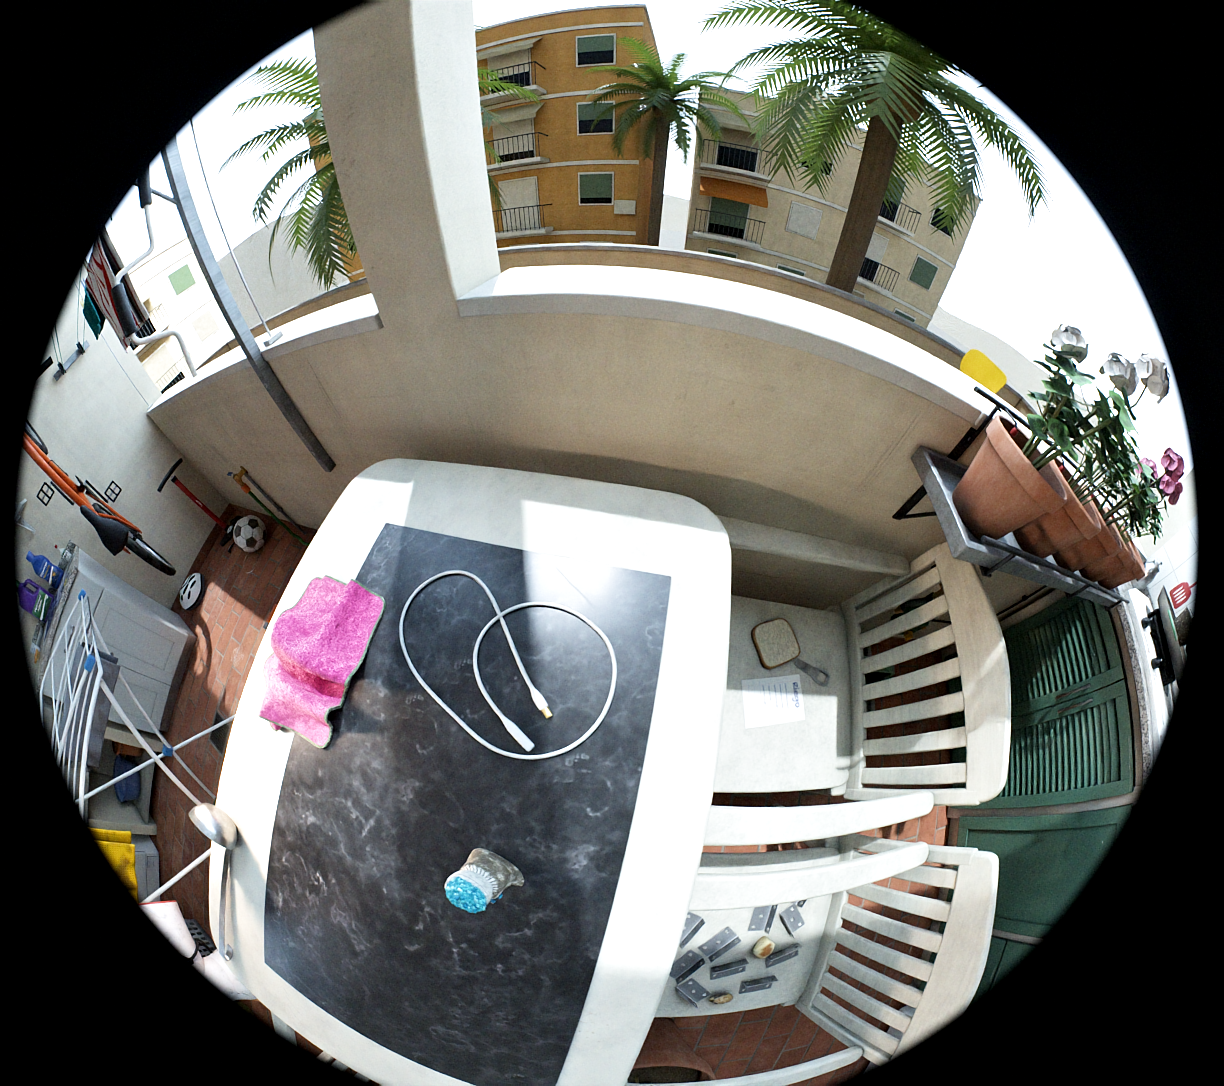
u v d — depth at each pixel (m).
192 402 0.553
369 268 0.301
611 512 0.472
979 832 0.403
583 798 0.276
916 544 0.552
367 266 0.298
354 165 0.163
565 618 0.385
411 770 0.278
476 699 0.330
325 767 0.260
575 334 0.386
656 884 0.222
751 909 0.353
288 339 0.395
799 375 0.360
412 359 0.444
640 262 2.889
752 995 0.215
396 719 0.308
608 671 0.352
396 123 0.130
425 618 0.379
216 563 1.211
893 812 0.280
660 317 0.340
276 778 0.235
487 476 0.512
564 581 0.411
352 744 0.283
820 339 0.304
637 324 0.359
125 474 0.547
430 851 0.228
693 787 0.281
